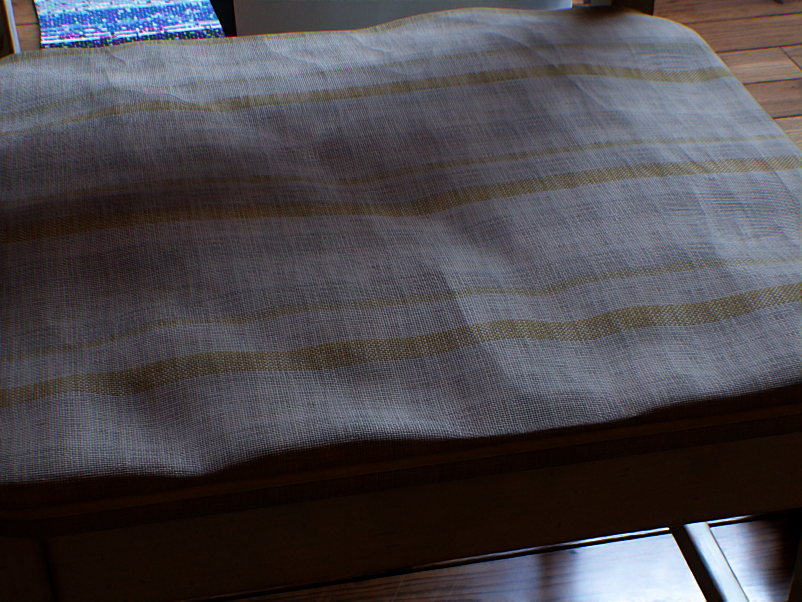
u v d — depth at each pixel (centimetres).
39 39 187.7
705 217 65.3
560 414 55.6
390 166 68.9
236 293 59.9
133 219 63.9
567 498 61.2
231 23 116.0
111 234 63.0
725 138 71.4
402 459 54.4
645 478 61.4
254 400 55.2
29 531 53.1
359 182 68.3
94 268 61.6
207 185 66.5
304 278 60.8
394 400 56.3
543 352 57.7
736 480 62.6
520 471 59.6
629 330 59.0
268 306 59.2
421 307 59.6
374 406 55.8
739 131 72.4
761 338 58.6
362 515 59.3
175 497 53.1
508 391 56.1
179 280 60.7
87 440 53.4
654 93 75.3
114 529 57.0
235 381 55.9
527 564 111.5
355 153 69.7
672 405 56.0
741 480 62.7
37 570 56.7
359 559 60.9
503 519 61.2
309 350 57.7
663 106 74.2
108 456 52.9
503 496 60.3
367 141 70.5
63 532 53.5
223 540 58.6
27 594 57.4
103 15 192.4
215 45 81.0
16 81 75.8
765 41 186.3
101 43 185.4
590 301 60.3
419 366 57.4
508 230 64.5
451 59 76.8
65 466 52.4
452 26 82.0
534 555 112.3
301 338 58.0
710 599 86.4
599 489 61.2
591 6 85.5
